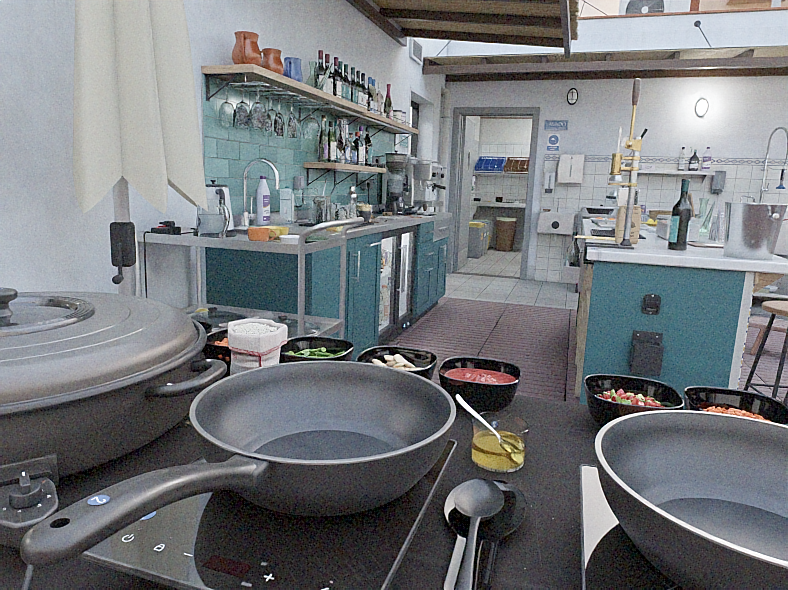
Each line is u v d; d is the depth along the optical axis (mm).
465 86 7139
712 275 2169
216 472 462
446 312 5251
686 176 6539
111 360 750
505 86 6992
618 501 511
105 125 1657
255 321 1070
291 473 526
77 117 1615
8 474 655
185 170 1855
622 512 508
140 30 1652
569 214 6622
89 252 2129
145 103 1677
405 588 577
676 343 2248
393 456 544
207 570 501
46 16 1874
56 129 1948
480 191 10945
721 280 2162
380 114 4603
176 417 868
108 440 746
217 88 2756
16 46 1785
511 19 4454
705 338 2213
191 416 612
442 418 695
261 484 541
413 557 625
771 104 6179
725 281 2159
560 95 6817
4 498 614
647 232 3424
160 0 1758
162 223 2376
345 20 4132
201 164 1888
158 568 502
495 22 4493
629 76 6515
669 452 669
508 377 1085
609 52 5514
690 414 677
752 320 4265
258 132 3140
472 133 8045
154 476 411
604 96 6672
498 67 5895
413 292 4495
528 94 6926
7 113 1778
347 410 800
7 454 663
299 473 526
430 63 6173
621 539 568
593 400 945
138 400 773
